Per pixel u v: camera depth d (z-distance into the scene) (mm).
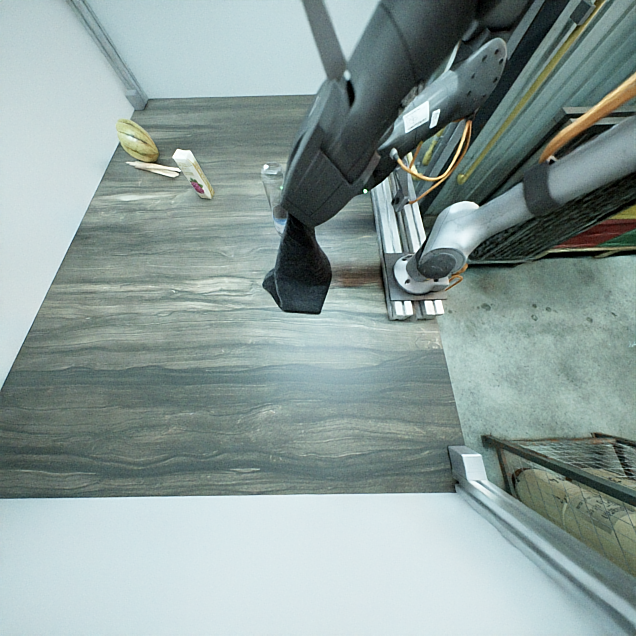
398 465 316
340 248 454
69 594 173
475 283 1293
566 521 713
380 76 132
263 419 340
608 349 1143
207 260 448
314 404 347
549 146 167
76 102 484
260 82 627
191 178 452
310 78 621
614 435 1002
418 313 388
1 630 150
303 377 362
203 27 525
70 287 429
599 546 627
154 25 521
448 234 245
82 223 487
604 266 1323
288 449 325
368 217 483
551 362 1123
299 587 176
